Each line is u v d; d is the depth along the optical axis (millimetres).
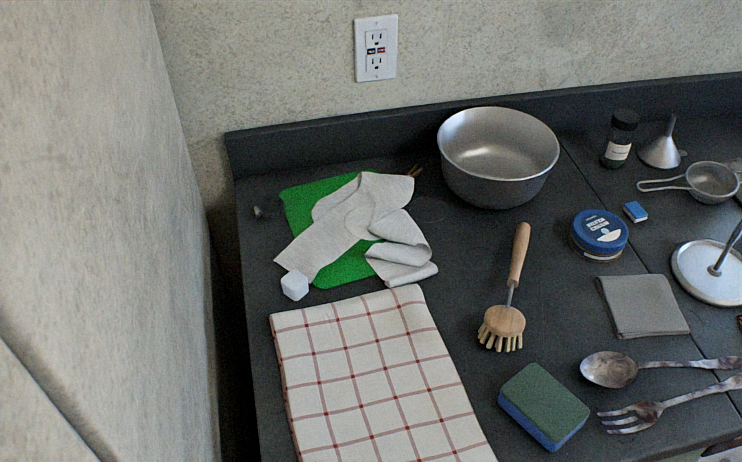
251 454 1141
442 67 995
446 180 984
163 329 581
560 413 701
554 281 880
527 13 950
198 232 940
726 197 951
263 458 705
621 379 759
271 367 791
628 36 1018
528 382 731
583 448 703
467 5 921
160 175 693
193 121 973
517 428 724
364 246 931
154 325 546
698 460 839
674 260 890
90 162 424
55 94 366
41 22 353
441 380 766
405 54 964
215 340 932
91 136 435
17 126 300
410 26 929
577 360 787
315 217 973
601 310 842
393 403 745
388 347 801
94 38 477
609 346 800
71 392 322
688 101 1128
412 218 975
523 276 888
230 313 1214
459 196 973
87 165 416
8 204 278
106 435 365
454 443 706
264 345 814
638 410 729
